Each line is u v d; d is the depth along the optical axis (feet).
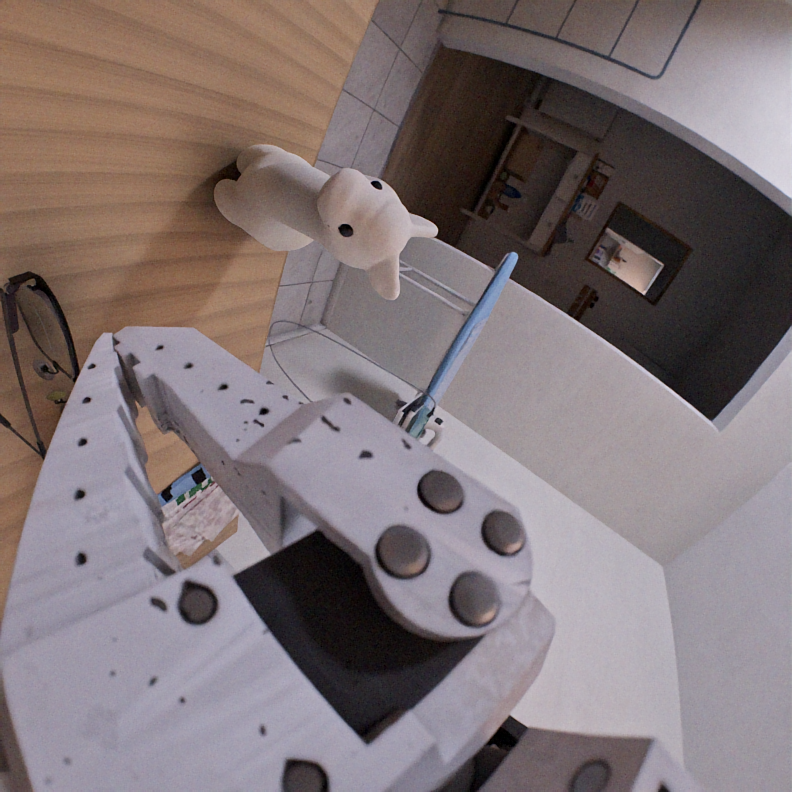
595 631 3.287
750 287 6.343
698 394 6.812
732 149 2.576
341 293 6.096
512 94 6.603
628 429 4.471
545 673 2.691
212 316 0.681
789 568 2.484
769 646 2.145
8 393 0.355
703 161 5.976
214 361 0.198
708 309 7.234
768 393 3.258
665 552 4.685
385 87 3.797
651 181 6.874
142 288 0.494
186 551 1.100
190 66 0.320
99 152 0.305
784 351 3.075
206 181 0.474
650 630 3.528
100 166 0.318
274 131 0.511
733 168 2.814
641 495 4.650
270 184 0.378
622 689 2.706
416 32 3.390
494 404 5.424
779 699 1.669
